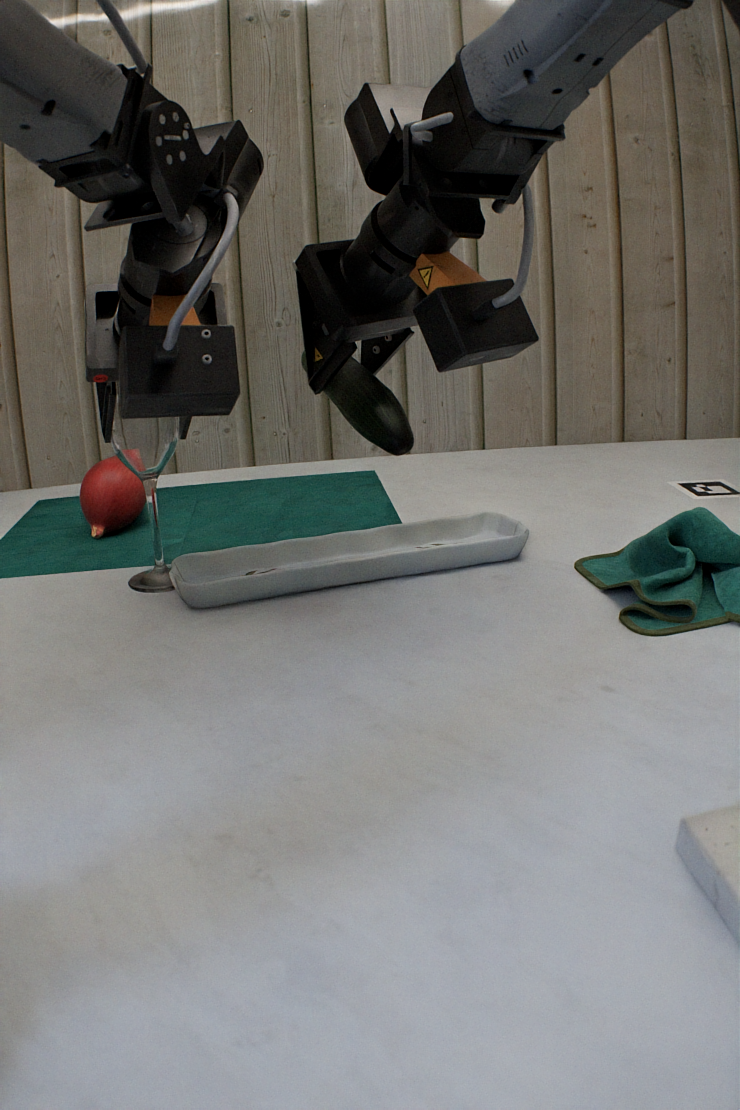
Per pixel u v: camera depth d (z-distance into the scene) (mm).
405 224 509
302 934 306
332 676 519
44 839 364
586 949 285
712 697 458
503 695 483
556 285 1060
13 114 341
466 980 277
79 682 523
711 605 578
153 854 356
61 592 683
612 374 1107
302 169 977
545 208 1024
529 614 592
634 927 293
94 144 375
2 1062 233
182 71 914
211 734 458
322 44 923
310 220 1000
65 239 968
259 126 952
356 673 521
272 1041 252
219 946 299
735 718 433
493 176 489
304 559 709
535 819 368
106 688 514
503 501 874
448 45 938
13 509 967
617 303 1076
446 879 333
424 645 555
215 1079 235
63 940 298
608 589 628
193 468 1085
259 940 303
